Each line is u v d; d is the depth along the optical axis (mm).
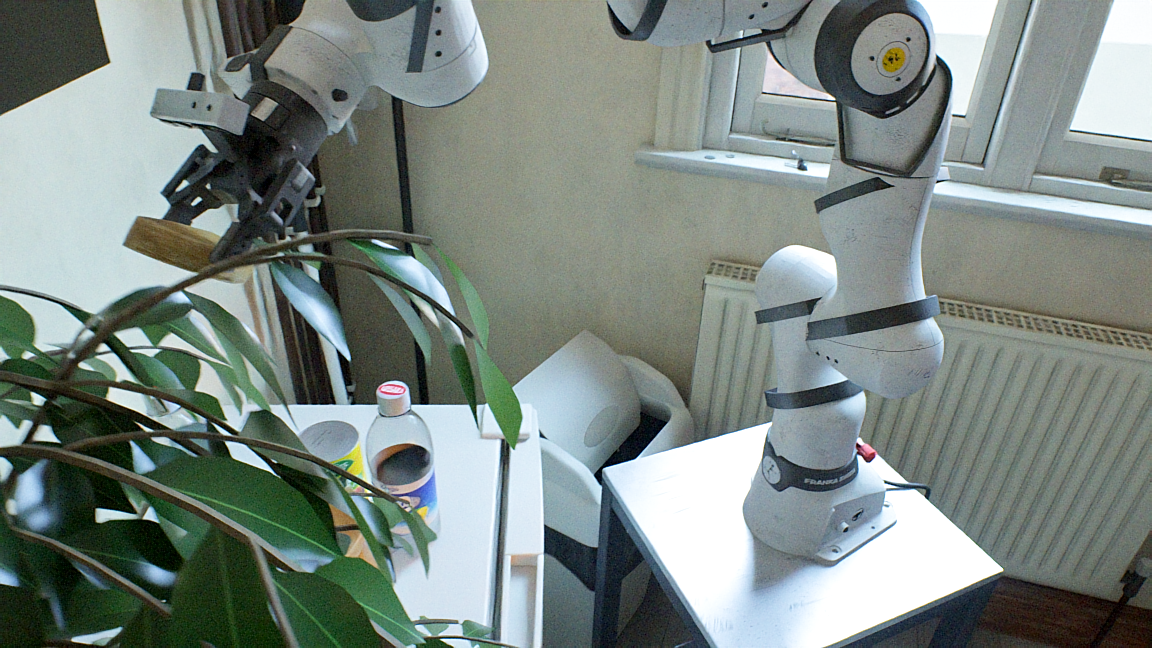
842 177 775
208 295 1145
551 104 1472
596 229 1579
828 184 803
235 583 232
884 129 725
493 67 1471
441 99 675
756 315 968
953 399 1401
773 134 1401
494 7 1411
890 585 958
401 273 332
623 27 700
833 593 945
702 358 1528
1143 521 1402
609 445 1502
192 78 591
